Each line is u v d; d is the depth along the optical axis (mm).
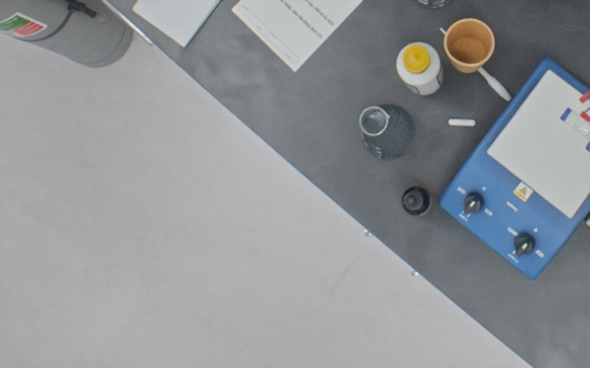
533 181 1005
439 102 1135
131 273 1930
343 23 1171
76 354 1875
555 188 1002
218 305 1905
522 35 1159
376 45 1160
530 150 1016
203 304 1906
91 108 2052
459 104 1133
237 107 1139
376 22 1170
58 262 1940
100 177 2000
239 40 1167
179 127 2033
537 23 1164
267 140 1125
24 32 1695
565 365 1030
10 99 2063
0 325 1897
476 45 1146
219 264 1933
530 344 1039
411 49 1019
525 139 1020
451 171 1107
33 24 1683
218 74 1154
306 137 1125
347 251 1936
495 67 1147
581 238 1077
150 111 2046
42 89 2069
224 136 2024
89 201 1983
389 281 1914
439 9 1173
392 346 1871
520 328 1045
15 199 1987
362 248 1938
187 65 1159
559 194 999
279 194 1979
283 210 1968
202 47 1166
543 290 1059
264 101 1141
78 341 1884
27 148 2025
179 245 1948
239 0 1185
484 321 1049
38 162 2014
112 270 1933
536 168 1009
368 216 1092
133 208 1976
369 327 1884
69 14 1778
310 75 1150
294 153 1119
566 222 1009
